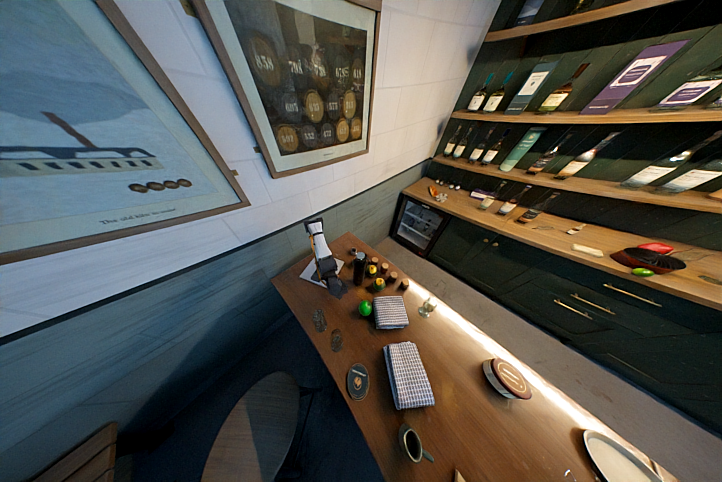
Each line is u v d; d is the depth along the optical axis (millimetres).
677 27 1250
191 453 1272
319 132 914
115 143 568
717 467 1507
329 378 1457
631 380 1721
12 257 587
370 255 1205
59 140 532
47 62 490
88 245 635
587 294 1500
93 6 491
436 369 780
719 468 1506
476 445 671
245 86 661
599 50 1360
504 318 1925
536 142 1623
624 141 1433
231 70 620
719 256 1456
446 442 664
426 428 675
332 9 754
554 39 1425
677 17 1243
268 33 653
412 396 667
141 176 618
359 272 902
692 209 1317
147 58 534
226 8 586
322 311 905
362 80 964
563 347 1814
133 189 624
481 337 887
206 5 558
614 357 1641
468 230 1785
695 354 1401
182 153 639
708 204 1298
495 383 753
